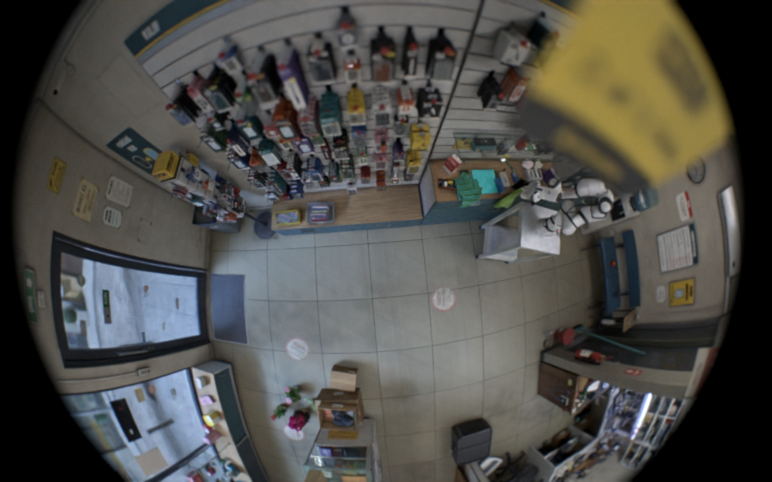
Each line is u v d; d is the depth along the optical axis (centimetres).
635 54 6.4
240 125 99.3
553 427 155.4
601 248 194.0
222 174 163.4
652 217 128.2
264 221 248.6
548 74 15.1
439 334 214.2
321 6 55.3
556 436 142.7
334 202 215.2
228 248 241.8
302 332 215.3
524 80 78.1
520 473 99.6
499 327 213.4
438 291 228.1
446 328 216.0
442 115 122.7
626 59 7.7
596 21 7.0
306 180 174.9
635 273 147.9
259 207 247.6
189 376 147.6
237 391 186.7
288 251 241.3
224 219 162.8
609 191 90.9
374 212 212.0
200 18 43.5
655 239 122.4
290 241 244.7
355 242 244.2
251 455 139.9
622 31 5.8
